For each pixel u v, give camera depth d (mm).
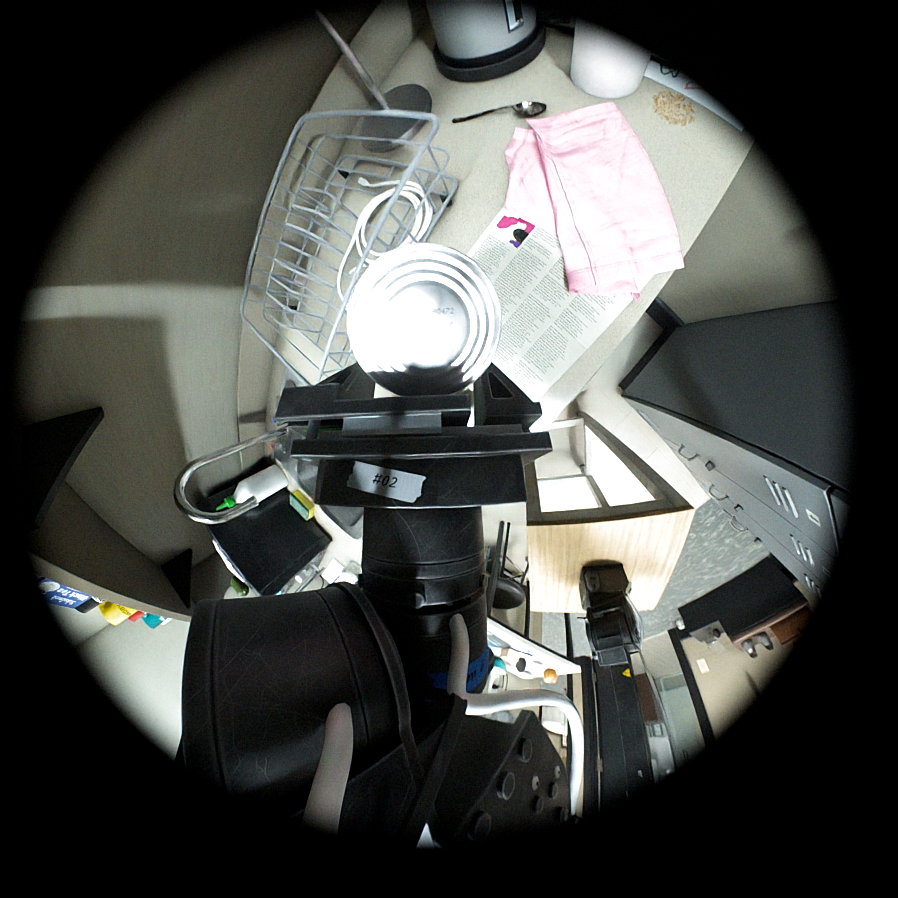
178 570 427
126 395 200
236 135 120
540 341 242
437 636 52
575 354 230
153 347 213
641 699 1066
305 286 332
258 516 518
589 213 160
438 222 235
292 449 72
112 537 205
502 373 113
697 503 809
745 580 637
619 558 331
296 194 223
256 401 491
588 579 328
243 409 465
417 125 178
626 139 107
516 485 67
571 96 105
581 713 1025
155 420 270
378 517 71
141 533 305
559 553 383
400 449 70
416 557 62
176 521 412
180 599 370
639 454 917
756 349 246
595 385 928
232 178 161
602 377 902
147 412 248
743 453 231
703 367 410
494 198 199
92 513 169
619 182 135
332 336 224
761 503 244
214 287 254
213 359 332
